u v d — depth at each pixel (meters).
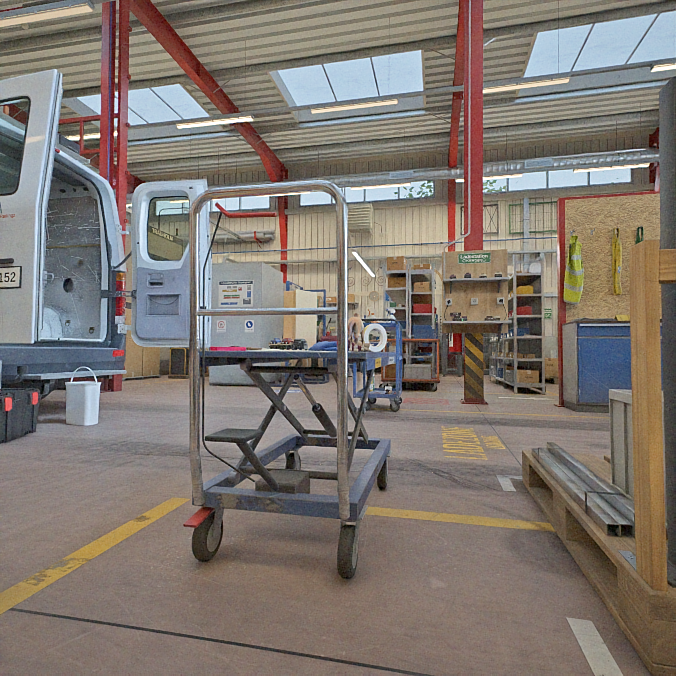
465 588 1.087
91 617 0.963
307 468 2.173
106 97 6.140
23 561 1.216
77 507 1.626
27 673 0.801
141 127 8.412
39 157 2.587
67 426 3.328
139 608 0.995
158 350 9.230
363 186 11.166
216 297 7.312
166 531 1.412
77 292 4.663
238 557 1.237
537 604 1.023
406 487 1.882
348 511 1.088
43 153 2.586
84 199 4.586
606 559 1.204
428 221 12.324
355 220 12.029
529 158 11.512
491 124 10.870
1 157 4.057
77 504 1.657
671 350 0.902
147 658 0.837
